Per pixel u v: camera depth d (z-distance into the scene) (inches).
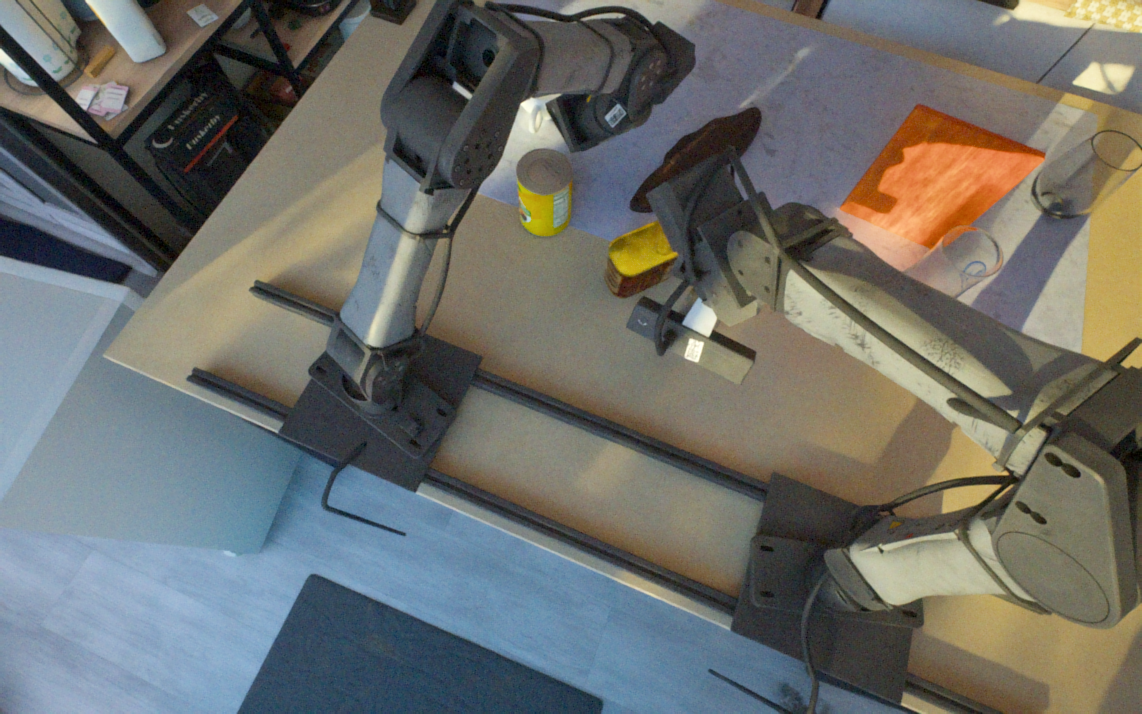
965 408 12.33
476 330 31.46
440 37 18.63
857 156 36.48
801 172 35.90
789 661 54.16
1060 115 38.16
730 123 35.99
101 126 43.33
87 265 67.40
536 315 31.88
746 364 21.68
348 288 32.25
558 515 27.88
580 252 33.47
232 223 33.67
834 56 39.73
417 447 27.93
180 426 41.22
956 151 28.28
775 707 26.97
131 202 60.15
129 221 59.59
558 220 32.54
